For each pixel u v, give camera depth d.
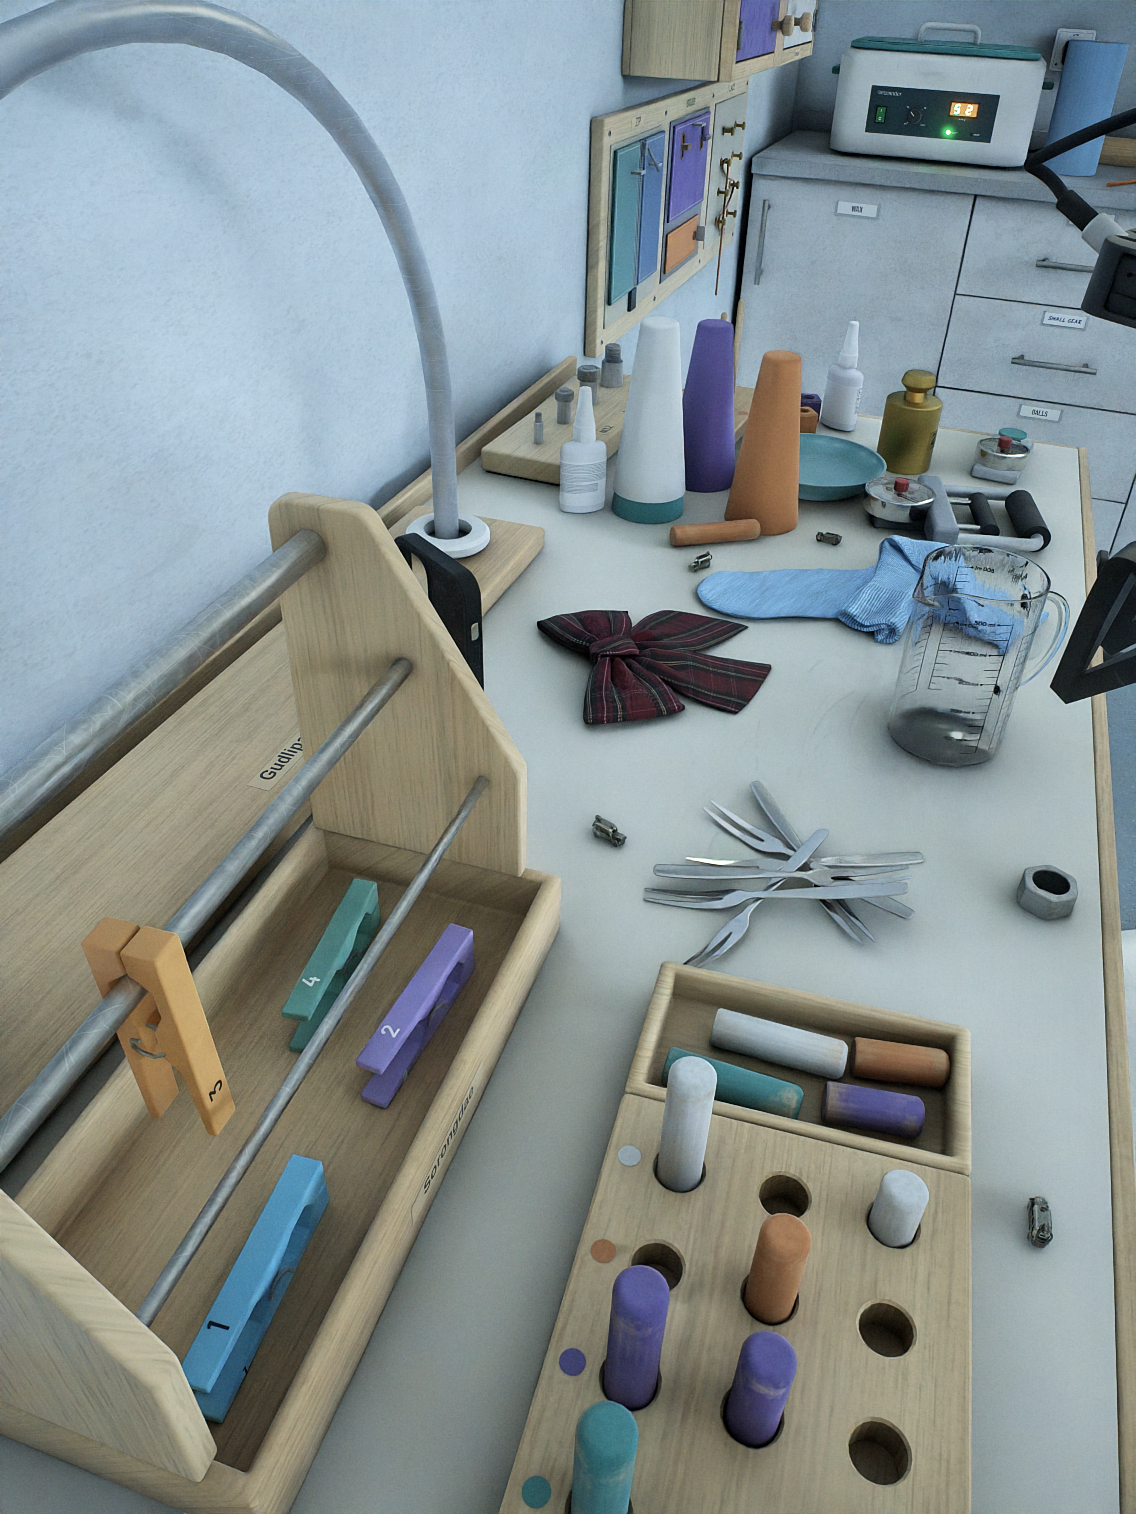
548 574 0.965
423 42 0.951
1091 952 0.616
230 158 0.749
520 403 1.261
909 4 2.402
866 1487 0.368
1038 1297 0.454
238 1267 0.414
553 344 1.421
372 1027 0.546
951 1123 0.493
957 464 1.204
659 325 0.963
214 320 0.773
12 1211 0.289
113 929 0.363
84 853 0.623
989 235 2.160
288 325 0.859
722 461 1.108
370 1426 0.408
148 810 0.655
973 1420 0.415
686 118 1.685
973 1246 0.472
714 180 1.932
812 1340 0.408
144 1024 0.382
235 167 0.756
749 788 0.728
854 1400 0.391
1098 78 2.055
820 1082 0.527
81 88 0.614
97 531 0.710
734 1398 0.372
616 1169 0.464
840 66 2.193
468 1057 0.495
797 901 0.643
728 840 0.685
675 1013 0.559
